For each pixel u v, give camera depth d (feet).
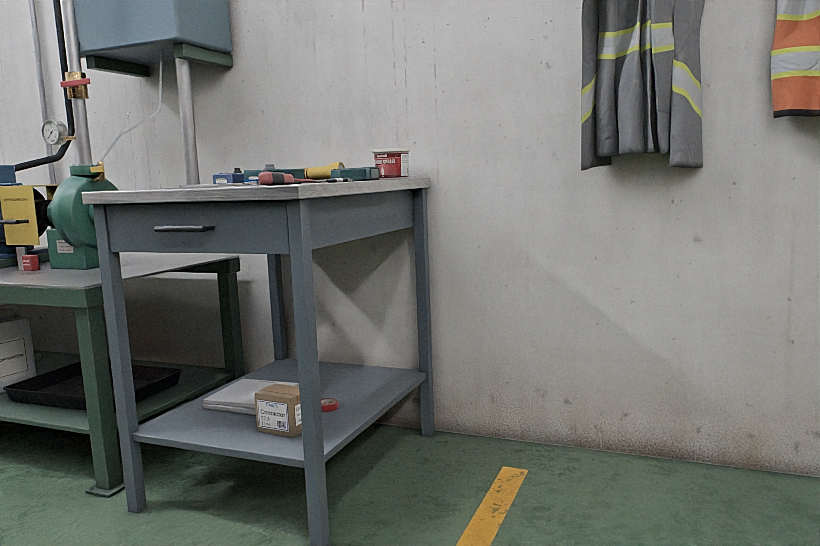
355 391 6.485
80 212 6.712
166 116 8.002
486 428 7.044
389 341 7.325
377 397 6.285
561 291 6.492
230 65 7.473
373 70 6.874
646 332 6.244
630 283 6.227
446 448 6.793
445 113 6.651
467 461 6.469
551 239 6.447
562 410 6.687
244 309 8.025
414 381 6.727
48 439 7.447
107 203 5.155
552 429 6.761
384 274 7.213
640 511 5.409
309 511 4.963
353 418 5.762
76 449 7.133
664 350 6.208
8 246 7.469
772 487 5.724
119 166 8.419
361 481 6.130
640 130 5.645
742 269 5.839
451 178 6.739
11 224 7.084
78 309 5.837
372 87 6.909
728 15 5.563
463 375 7.046
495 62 6.376
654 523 5.220
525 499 5.679
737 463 6.120
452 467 6.349
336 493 5.916
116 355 5.476
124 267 6.940
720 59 5.639
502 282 6.710
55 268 7.031
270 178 4.576
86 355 5.893
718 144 5.751
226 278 7.603
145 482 6.279
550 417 6.748
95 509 5.791
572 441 6.698
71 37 6.664
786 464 5.959
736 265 5.852
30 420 6.443
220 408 6.076
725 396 6.066
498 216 6.614
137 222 5.173
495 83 6.409
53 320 9.355
